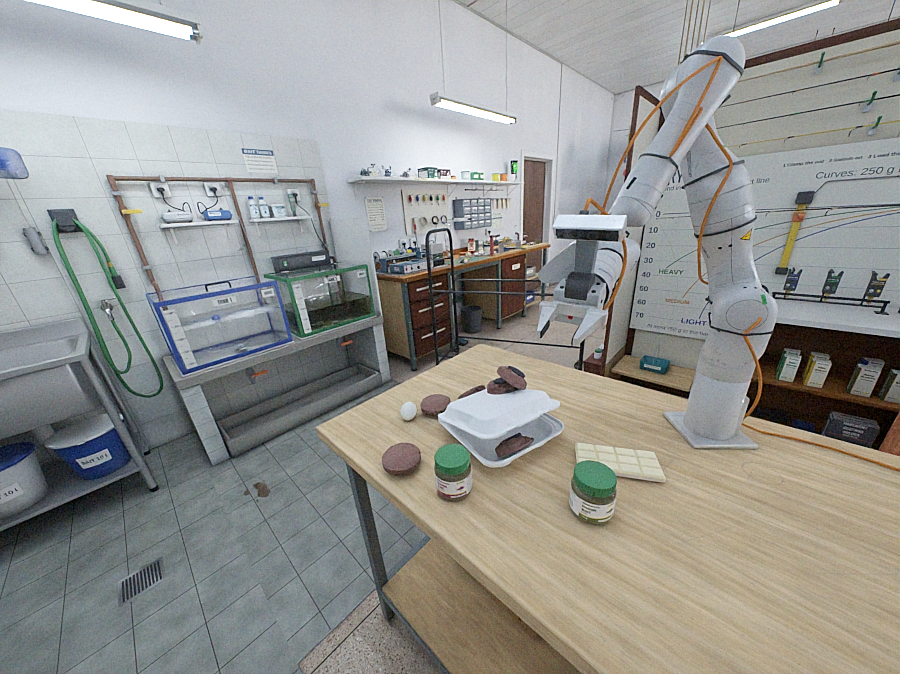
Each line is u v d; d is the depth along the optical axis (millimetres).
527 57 4189
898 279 1511
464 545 520
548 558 491
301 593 1262
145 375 2089
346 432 824
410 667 1033
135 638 1152
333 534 1496
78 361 1507
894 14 3967
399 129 3064
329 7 2413
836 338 1707
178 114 1949
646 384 2490
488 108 3101
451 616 989
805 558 462
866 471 596
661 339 2321
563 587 452
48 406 1478
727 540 496
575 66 4922
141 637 1154
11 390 1389
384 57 2806
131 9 1393
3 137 1517
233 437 2196
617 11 3570
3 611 1264
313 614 1191
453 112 3494
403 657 1058
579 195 6139
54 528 1627
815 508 534
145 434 2153
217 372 1882
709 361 656
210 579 1336
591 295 448
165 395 2188
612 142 6597
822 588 426
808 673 351
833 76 1466
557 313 482
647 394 889
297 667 1048
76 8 1308
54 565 1437
